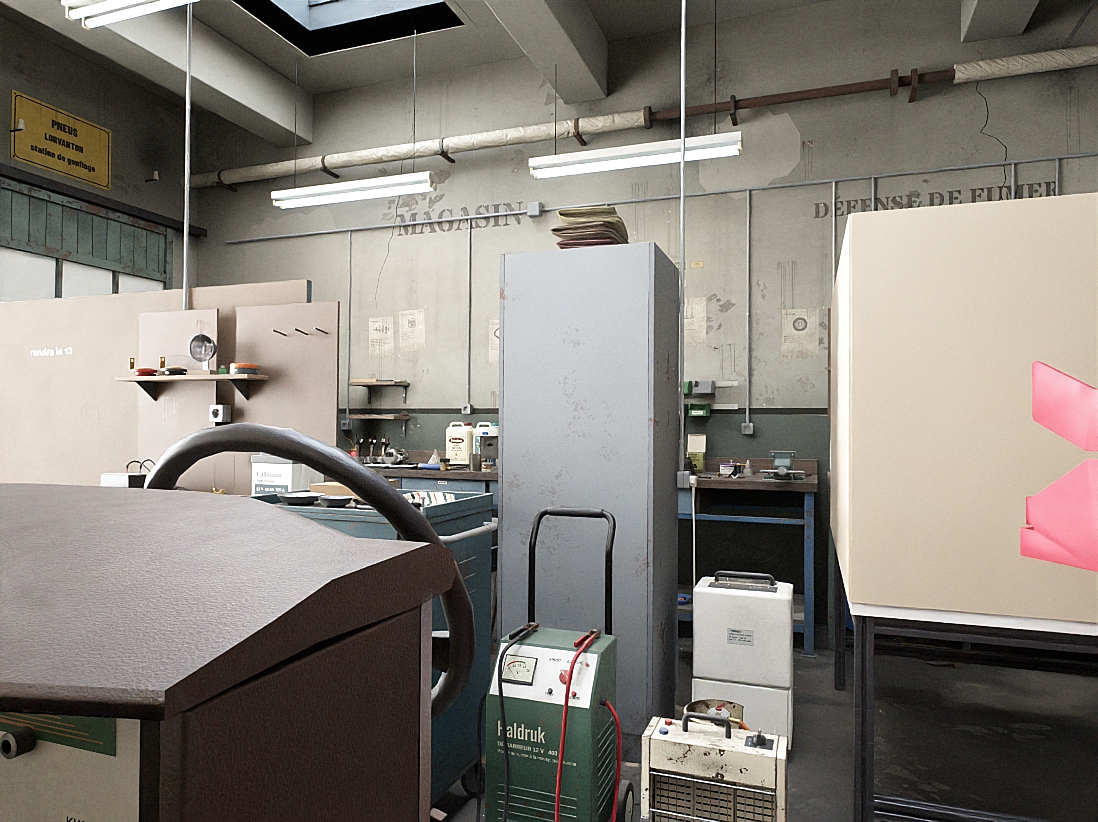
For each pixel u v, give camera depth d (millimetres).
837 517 2544
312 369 2761
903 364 1829
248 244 5859
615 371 2568
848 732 2793
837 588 3240
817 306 4358
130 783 396
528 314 2687
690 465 4303
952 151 4123
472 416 5140
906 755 2601
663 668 2683
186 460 718
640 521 2528
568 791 1889
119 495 515
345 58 5094
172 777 249
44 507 469
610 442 2570
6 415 3413
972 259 1782
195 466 2953
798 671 3483
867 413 1855
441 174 5257
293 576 329
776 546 4416
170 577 332
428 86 5309
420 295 5303
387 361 5391
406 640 381
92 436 3217
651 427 2520
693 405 4590
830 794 2321
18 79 4694
